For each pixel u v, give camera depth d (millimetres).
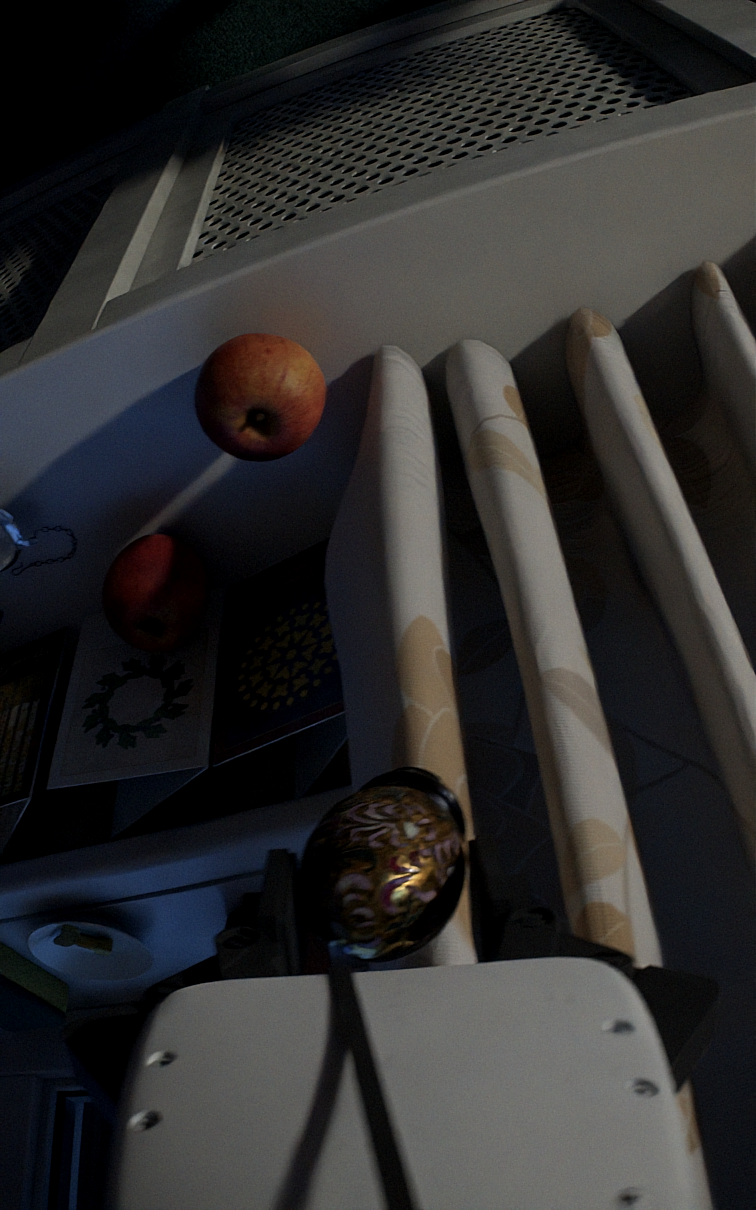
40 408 561
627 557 516
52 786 570
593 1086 146
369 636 413
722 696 333
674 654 448
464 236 501
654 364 557
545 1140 133
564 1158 129
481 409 499
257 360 491
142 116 1075
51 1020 653
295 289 519
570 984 180
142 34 1001
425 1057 157
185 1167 133
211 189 789
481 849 253
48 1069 673
